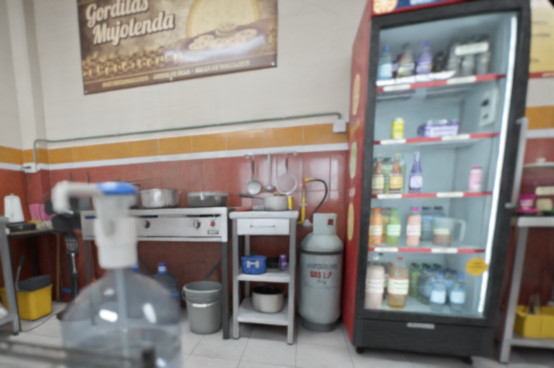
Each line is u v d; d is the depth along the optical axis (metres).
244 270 2.114
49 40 2.834
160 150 2.698
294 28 2.260
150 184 2.777
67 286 3.234
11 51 2.814
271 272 2.159
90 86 2.790
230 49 2.406
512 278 1.664
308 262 2.193
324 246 2.117
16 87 2.867
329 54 2.224
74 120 2.896
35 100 2.872
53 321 2.579
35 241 3.091
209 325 2.242
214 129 2.545
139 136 2.740
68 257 2.905
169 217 2.155
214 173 2.599
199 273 2.785
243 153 2.505
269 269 2.259
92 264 2.985
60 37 2.798
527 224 1.577
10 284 2.229
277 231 1.945
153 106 2.658
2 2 2.714
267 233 1.965
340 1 2.152
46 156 3.008
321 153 2.342
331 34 2.200
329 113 2.268
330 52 2.220
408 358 1.836
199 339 2.183
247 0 2.311
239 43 2.380
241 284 2.603
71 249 2.611
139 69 2.634
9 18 2.768
